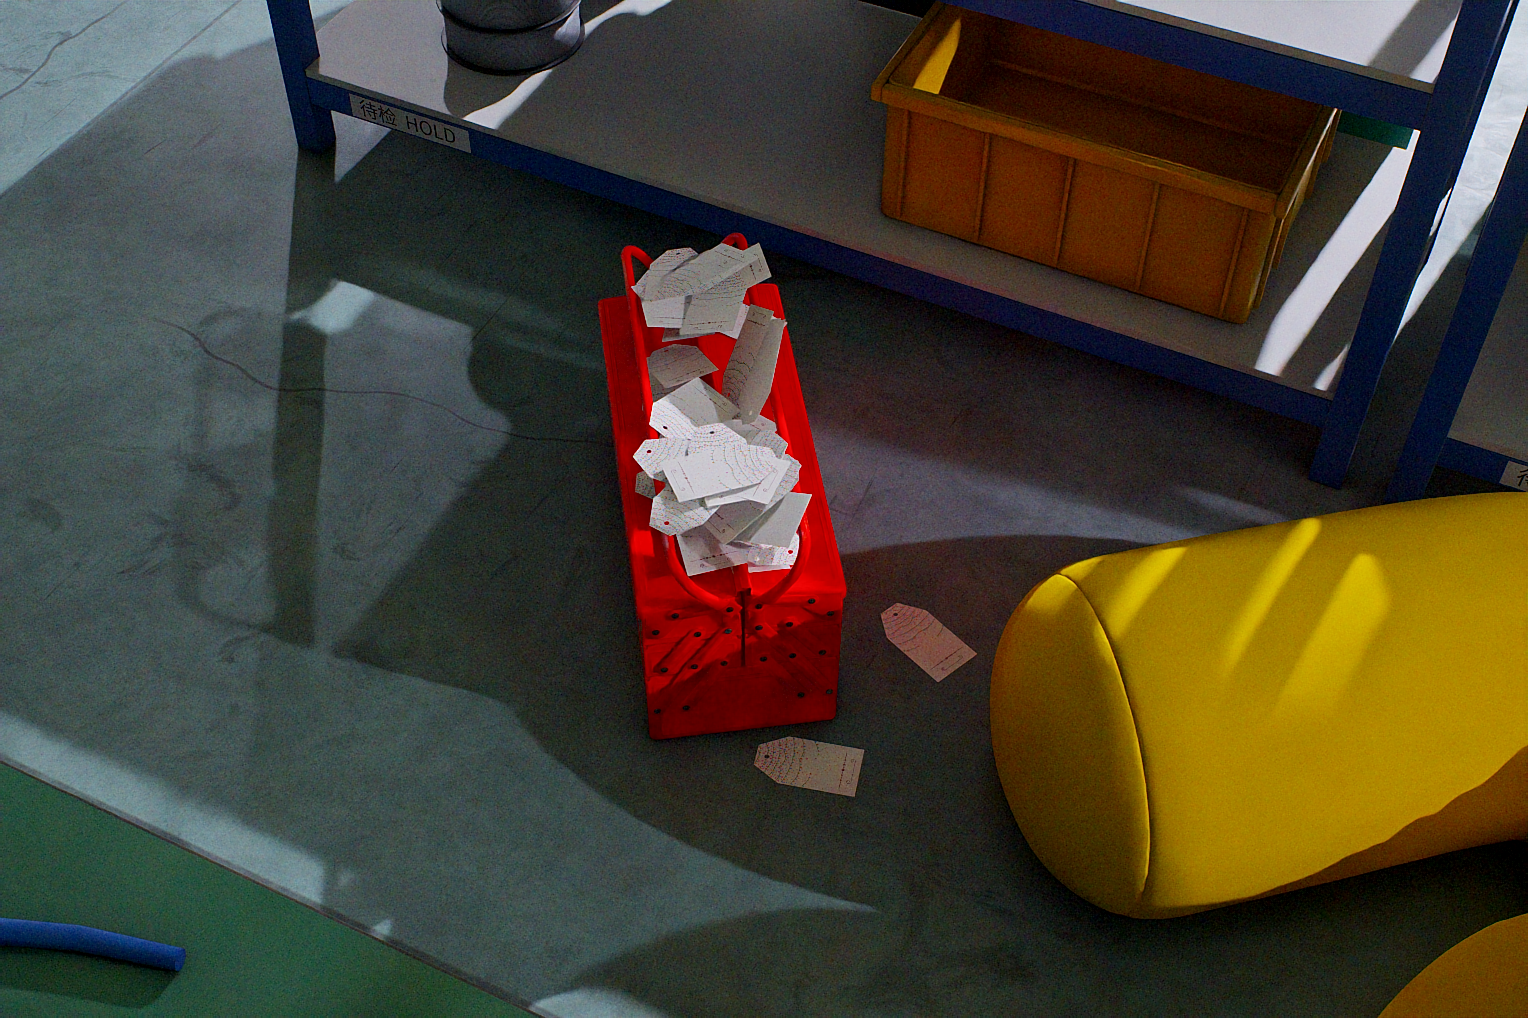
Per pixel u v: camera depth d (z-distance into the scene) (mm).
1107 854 1669
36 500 2200
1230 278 2155
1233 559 1729
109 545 2153
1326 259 2290
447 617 2085
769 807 1920
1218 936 1823
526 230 2537
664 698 1916
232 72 2779
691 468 1829
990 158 2202
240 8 2892
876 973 1794
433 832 1897
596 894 1850
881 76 2201
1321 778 1645
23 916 874
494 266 2487
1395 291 1998
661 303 2007
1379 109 1864
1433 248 2523
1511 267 1915
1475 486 2228
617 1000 1774
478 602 2100
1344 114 2531
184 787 1932
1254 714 1636
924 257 2289
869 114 2484
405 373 2348
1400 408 2316
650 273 2046
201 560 2139
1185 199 2117
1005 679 1766
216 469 2235
